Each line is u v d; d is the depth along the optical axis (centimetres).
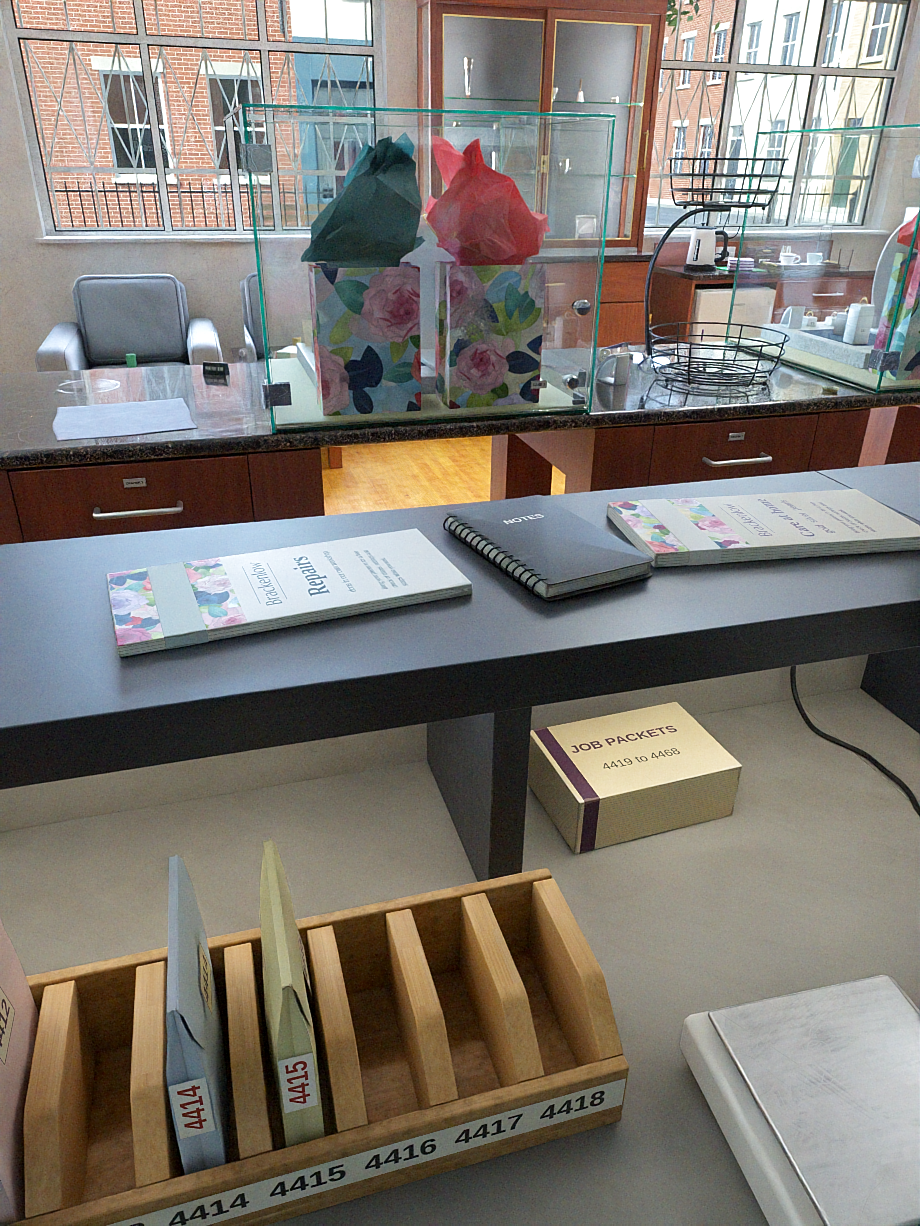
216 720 44.1
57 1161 39.2
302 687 44.7
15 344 432.9
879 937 58.4
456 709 48.1
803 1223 39.5
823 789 72.2
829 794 71.6
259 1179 40.4
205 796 70.2
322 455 436.7
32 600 52.9
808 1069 45.2
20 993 43.5
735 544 59.2
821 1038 46.8
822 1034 47.1
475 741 58.0
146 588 52.7
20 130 395.1
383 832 66.9
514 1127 44.3
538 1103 43.9
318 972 46.7
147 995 45.3
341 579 54.2
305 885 61.9
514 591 54.8
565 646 48.6
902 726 80.5
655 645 50.1
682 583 56.2
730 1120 44.6
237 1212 40.9
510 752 54.6
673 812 66.6
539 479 213.0
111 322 409.8
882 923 59.5
